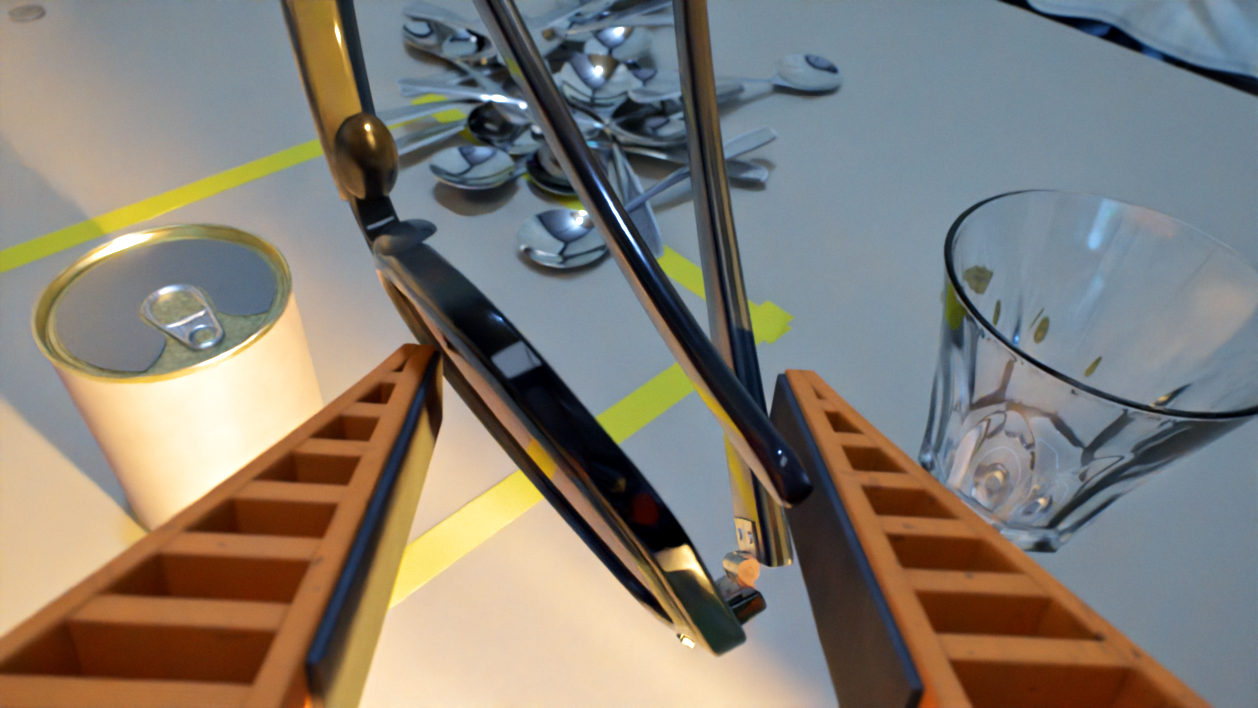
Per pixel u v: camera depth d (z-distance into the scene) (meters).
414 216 0.463
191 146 0.496
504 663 0.289
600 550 0.128
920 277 0.456
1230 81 1.907
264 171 0.483
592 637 0.298
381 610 0.084
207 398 0.262
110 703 0.057
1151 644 0.311
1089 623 0.073
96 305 0.271
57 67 0.550
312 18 0.094
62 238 0.429
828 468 0.094
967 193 0.518
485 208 0.473
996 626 0.078
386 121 0.474
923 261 0.466
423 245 0.100
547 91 0.119
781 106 0.579
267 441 0.288
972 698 0.070
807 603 0.313
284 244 0.438
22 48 0.564
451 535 0.323
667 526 0.090
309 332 0.394
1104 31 2.502
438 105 0.495
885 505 0.092
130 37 0.585
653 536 0.089
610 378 0.387
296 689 0.061
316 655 0.063
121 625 0.064
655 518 0.089
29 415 0.349
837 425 0.106
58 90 0.530
